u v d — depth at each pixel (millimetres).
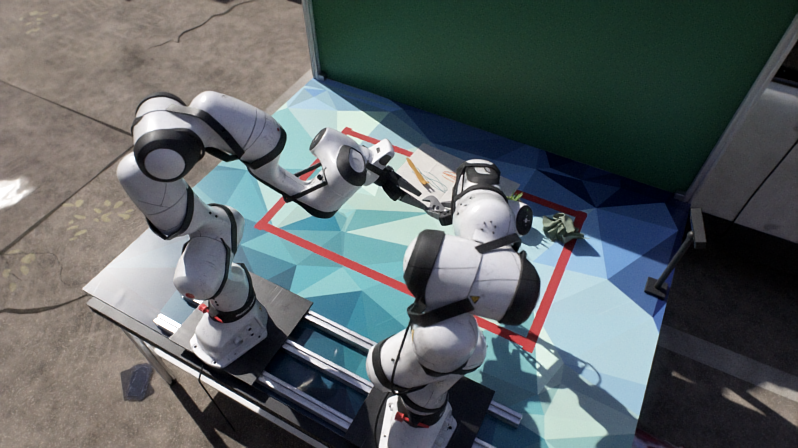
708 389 2185
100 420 2094
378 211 1839
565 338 1528
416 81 2110
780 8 1367
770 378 2216
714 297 2470
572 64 1743
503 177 1947
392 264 1694
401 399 1230
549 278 1661
